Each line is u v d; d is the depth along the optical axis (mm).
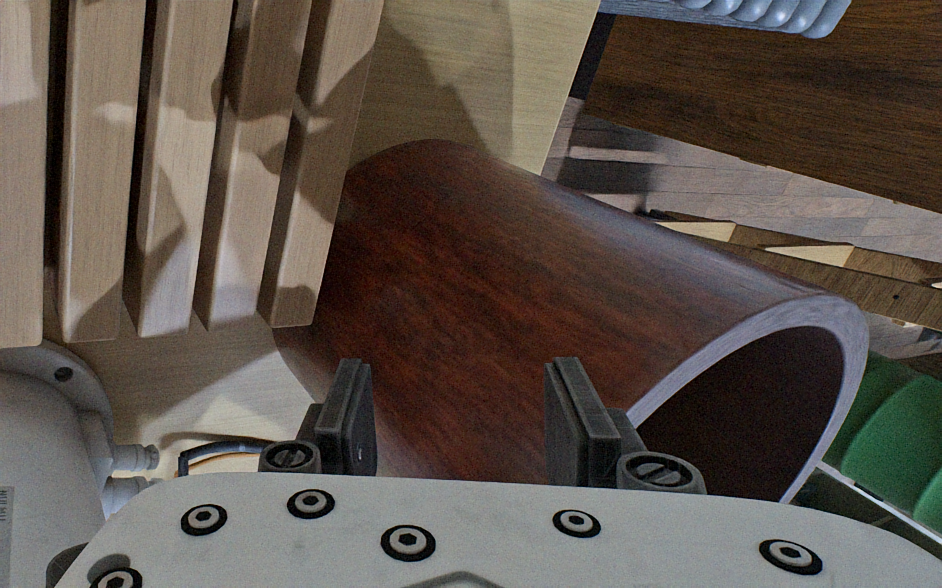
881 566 59
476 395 198
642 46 1335
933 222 2742
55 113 228
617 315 182
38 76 181
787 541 63
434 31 296
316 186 234
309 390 312
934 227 2770
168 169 209
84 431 287
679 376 166
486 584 63
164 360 320
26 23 173
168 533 78
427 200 264
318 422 126
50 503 217
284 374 357
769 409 248
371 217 276
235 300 243
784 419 243
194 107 203
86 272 214
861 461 2662
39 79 181
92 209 205
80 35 180
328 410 130
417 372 222
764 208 2144
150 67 208
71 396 295
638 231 216
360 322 254
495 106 330
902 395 2602
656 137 1759
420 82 305
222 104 224
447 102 317
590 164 1702
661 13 1013
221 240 230
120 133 197
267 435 373
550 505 73
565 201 242
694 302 176
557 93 343
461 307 218
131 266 241
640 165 1786
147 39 211
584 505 72
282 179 242
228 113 219
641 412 166
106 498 296
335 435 122
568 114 1589
